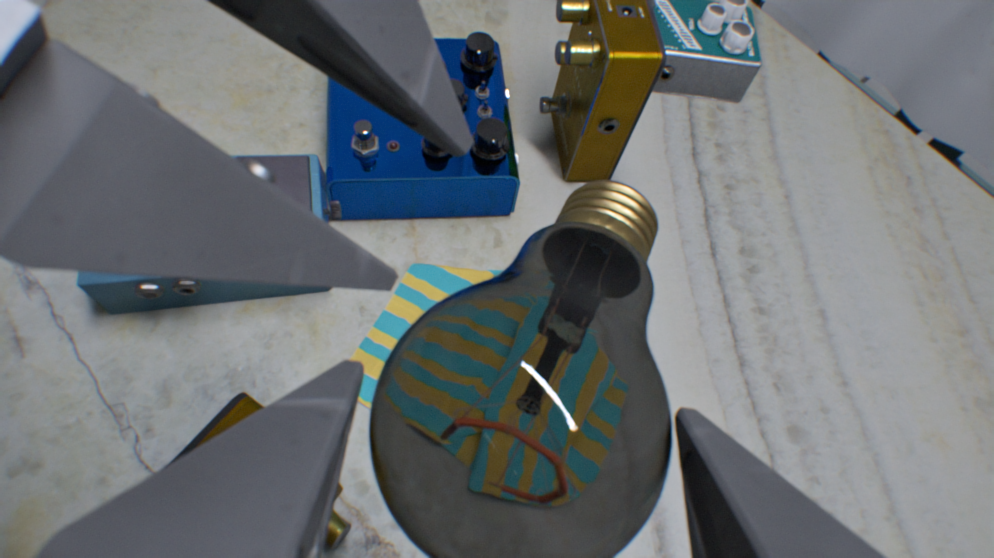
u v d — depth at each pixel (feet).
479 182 1.234
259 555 0.232
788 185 1.510
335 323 1.211
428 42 0.362
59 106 0.244
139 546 0.226
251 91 1.439
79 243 0.256
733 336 1.305
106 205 0.260
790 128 1.597
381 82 0.353
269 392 1.136
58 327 1.142
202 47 1.480
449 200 1.280
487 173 1.221
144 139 0.266
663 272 1.355
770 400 1.250
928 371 1.325
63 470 1.037
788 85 1.667
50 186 0.245
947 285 1.433
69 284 1.181
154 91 1.405
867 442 1.235
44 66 0.241
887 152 1.601
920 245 1.476
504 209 1.336
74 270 0.256
